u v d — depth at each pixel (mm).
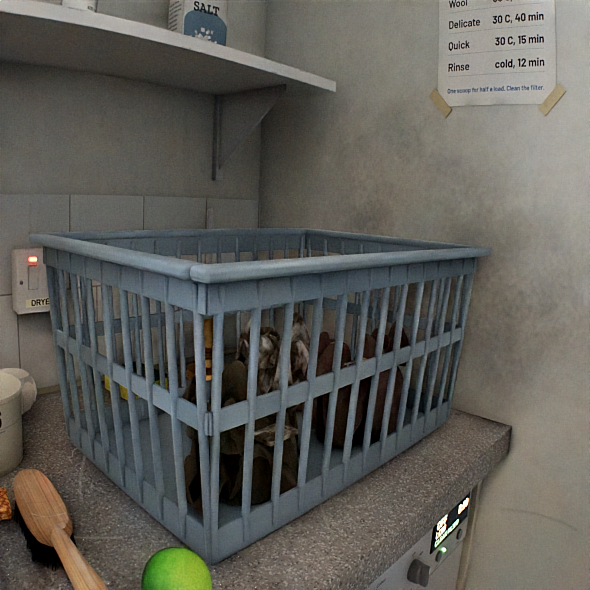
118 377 518
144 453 643
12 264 755
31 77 752
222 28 902
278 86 924
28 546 436
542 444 761
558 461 743
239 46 1073
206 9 874
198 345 404
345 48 976
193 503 515
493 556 823
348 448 585
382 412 703
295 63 1066
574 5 674
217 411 417
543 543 760
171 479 587
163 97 950
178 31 857
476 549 846
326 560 470
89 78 831
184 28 850
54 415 738
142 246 740
